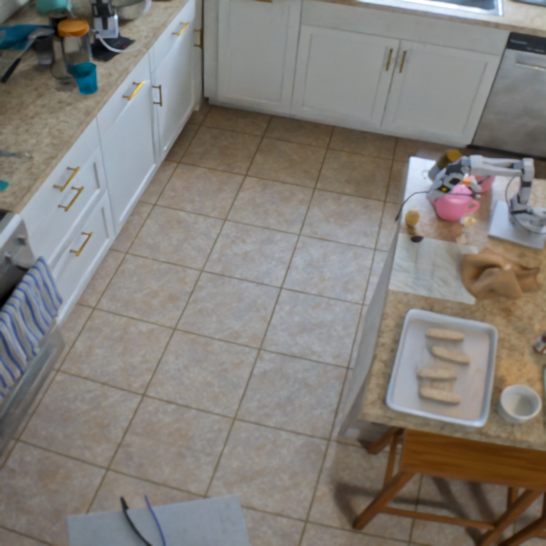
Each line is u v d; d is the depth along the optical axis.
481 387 1.369
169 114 3.125
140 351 2.416
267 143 3.441
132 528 1.238
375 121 3.343
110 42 2.496
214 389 2.282
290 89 3.366
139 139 2.798
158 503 1.915
